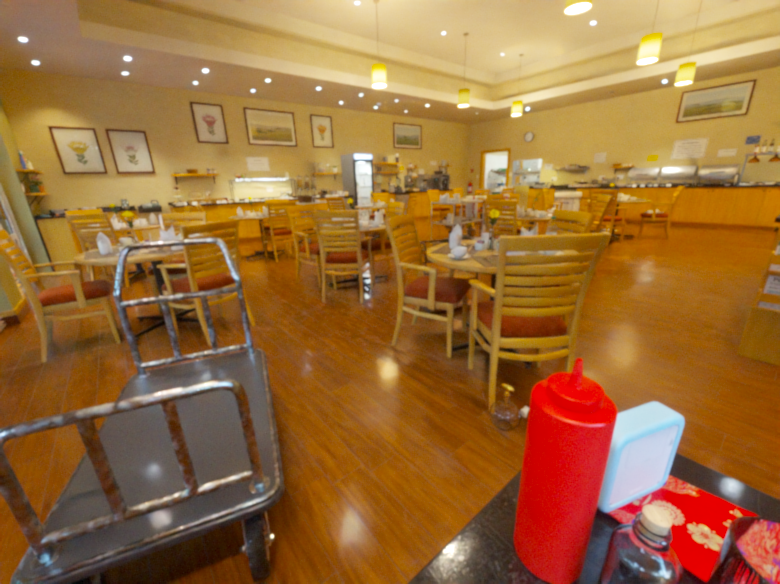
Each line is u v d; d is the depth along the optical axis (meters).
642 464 0.308
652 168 8.089
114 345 2.726
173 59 5.157
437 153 11.502
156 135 6.617
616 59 7.493
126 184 6.500
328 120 8.766
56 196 5.935
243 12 5.390
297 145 8.415
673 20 6.489
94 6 4.519
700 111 7.555
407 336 2.706
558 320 1.751
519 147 10.960
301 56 6.334
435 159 11.507
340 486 1.384
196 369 1.753
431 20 6.151
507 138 11.205
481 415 1.771
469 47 7.468
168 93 6.585
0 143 4.706
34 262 5.188
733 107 7.159
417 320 3.011
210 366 1.778
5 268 3.337
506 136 11.216
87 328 3.087
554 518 0.246
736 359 2.214
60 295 2.497
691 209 7.526
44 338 2.465
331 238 3.329
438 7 5.699
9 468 0.780
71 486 1.080
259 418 1.367
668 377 2.044
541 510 0.251
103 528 0.894
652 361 2.224
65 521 0.965
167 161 6.823
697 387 1.940
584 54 7.727
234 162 7.603
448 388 2.011
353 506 1.296
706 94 7.423
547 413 0.229
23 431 0.759
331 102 8.203
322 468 1.475
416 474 1.428
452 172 12.187
